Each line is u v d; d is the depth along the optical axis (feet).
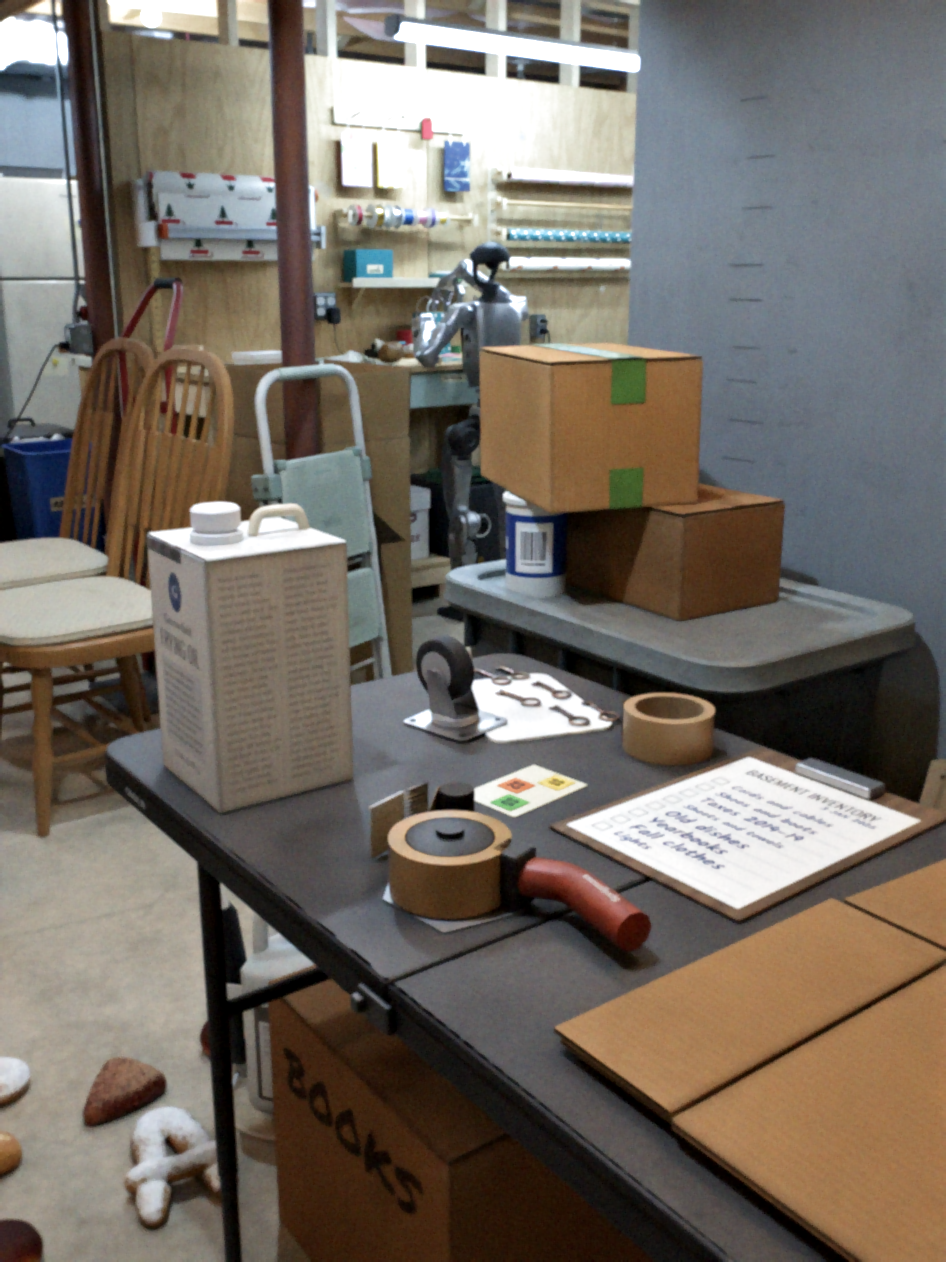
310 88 14.852
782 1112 2.395
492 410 5.967
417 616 14.735
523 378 5.466
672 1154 2.368
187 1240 5.172
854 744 5.433
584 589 5.924
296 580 3.835
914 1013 2.717
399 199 15.928
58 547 11.214
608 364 5.171
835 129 5.420
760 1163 2.257
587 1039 2.627
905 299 5.281
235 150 14.462
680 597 5.343
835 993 2.794
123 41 13.429
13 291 18.470
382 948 3.098
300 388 10.512
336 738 4.057
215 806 3.891
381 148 15.454
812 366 5.726
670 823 3.773
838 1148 2.295
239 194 14.110
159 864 8.496
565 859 3.572
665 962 3.033
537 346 6.093
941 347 5.182
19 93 20.111
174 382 9.784
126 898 8.030
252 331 15.104
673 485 5.402
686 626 5.299
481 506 15.644
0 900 8.005
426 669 4.612
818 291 5.631
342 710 4.045
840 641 4.963
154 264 13.668
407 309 16.372
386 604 12.143
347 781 4.128
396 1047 4.531
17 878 8.299
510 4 19.047
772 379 5.926
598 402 5.202
